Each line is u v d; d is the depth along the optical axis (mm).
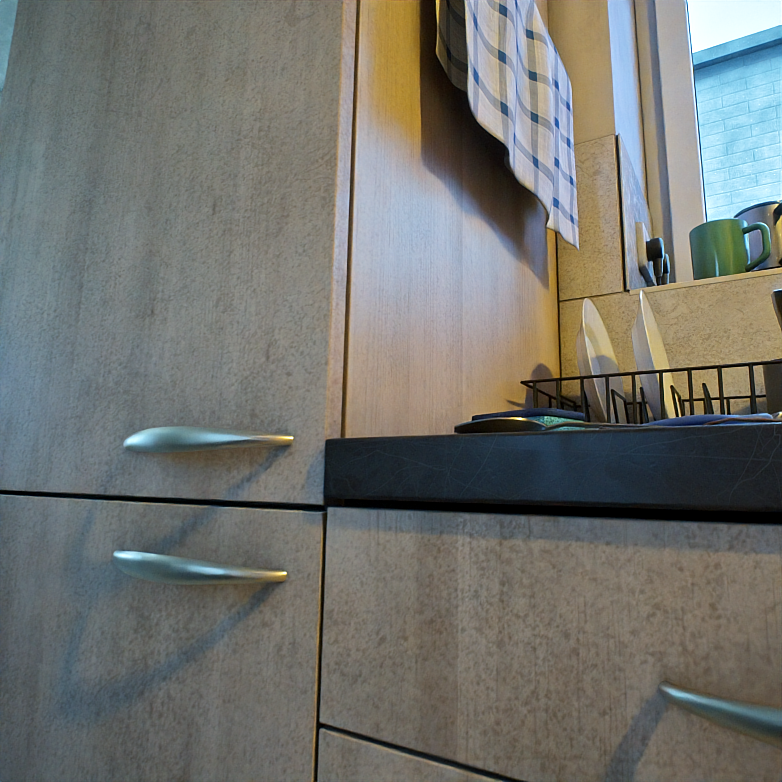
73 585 529
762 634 254
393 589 355
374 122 485
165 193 548
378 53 499
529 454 317
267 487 422
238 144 501
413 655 341
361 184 461
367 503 436
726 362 790
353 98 467
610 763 278
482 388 641
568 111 858
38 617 552
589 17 986
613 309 882
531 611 309
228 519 438
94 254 599
